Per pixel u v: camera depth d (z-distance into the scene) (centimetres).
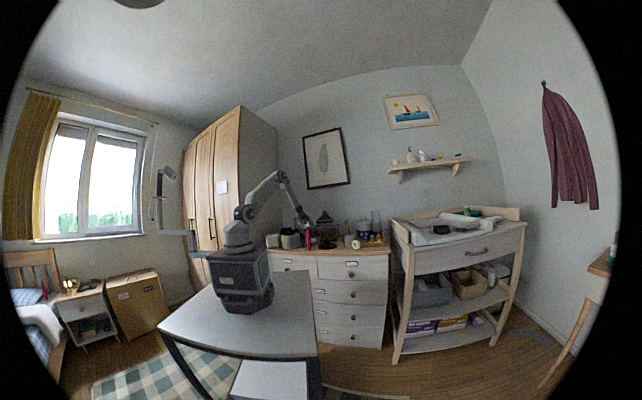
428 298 56.4
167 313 80.0
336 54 99.0
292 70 116.4
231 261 41.7
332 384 45.6
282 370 45.1
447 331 48.5
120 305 43.1
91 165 51.6
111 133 69.5
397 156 110.9
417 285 68.8
